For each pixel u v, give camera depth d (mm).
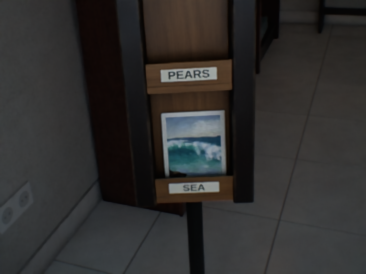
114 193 2054
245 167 853
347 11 3737
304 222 1886
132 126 827
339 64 3228
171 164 880
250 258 1738
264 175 2179
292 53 3463
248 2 734
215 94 837
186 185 873
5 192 1524
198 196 882
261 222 1904
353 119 2567
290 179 2141
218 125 854
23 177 1602
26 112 1583
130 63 781
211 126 856
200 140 864
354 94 2824
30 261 1662
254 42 760
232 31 755
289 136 2461
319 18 3744
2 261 1544
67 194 1865
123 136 1914
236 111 809
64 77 1768
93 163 2031
